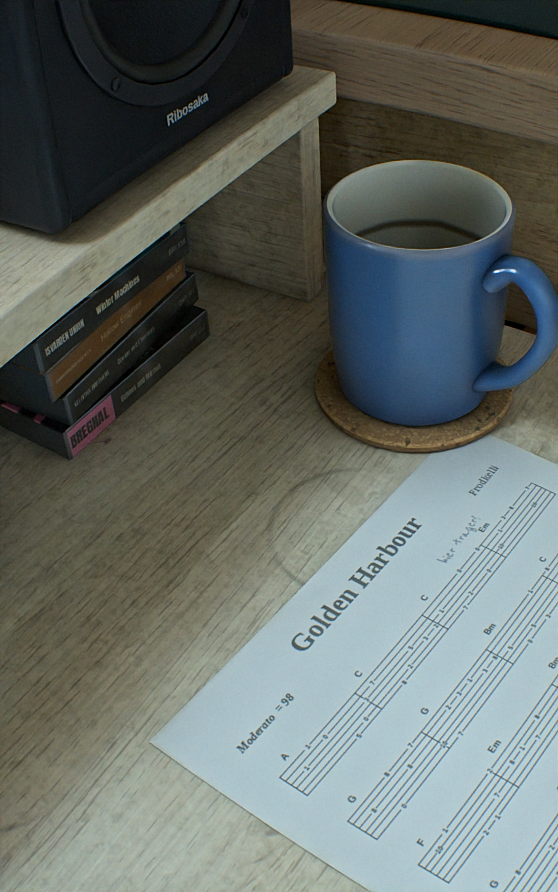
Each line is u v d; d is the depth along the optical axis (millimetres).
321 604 394
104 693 368
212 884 310
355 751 345
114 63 349
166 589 404
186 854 319
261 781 338
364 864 313
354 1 535
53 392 437
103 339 459
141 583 407
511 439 458
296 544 419
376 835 320
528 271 397
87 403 459
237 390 493
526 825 319
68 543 425
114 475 454
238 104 430
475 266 399
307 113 463
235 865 315
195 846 321
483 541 413
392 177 451
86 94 345
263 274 548
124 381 477
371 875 309
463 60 472
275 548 418
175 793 336
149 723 358
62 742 353
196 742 351
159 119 387
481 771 336
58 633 390
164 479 450
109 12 357
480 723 350
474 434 455
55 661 380
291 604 395
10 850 320
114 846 321
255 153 436
